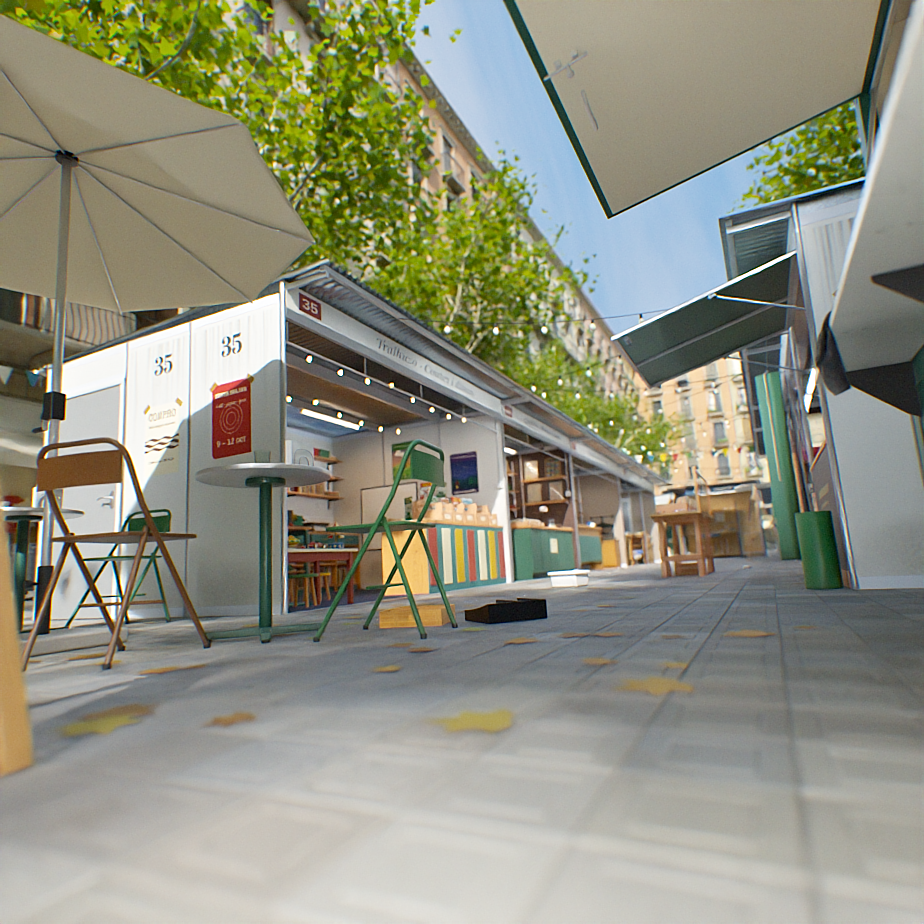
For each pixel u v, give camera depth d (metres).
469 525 7.144
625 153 2.572
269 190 3.048
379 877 0.534
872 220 1.280
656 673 1.363
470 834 0.606
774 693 1.122
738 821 0.604
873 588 3.525
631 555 15.414
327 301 5.080
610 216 2.990
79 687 1.654
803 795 0.670
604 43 2.034
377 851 0.582
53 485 2.149
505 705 1.137
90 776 0.872
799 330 6.354
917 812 0.608
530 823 0.623
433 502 6.891
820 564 3.711
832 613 2.378
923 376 2.153
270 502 2.766
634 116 2.380
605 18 1.948
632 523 19.527
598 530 12.827
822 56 2.305
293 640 2.487
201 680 1.634
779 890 0.482
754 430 11.210
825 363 1.906
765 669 1.356
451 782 0.753
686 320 4.574
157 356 5.160
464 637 2.236
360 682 1.459
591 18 1.937
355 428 9.203
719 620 2.344
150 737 1.065
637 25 1.998
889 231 1.330
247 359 4.655
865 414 3.650
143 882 0.554
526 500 11.422
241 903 0.509
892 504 3.535
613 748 0.849
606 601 3.642
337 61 9.442
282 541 4.267
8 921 0.511
